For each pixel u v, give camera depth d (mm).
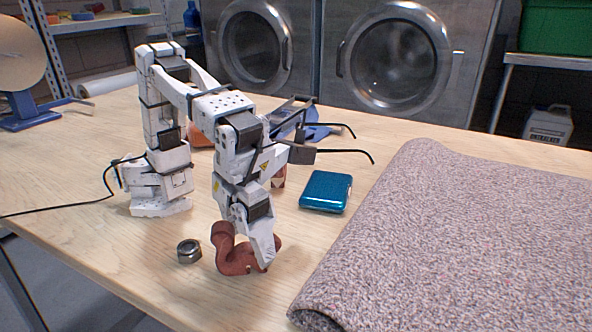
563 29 1656
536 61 1618
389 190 514
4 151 736
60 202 567
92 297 1486
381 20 1719
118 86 2141
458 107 1753
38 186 611
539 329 337
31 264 1660
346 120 884
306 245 473
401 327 339
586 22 1603
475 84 1674
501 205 519
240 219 359
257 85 2271
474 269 406
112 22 1972
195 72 398
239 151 347
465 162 634
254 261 417
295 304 350
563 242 447
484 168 615
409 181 541
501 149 731
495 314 352
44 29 1687
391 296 368
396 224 457
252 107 351
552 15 1646
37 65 851
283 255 456
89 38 2361
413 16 1632
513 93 2389
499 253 430
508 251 433
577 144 2334
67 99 939
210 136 332
